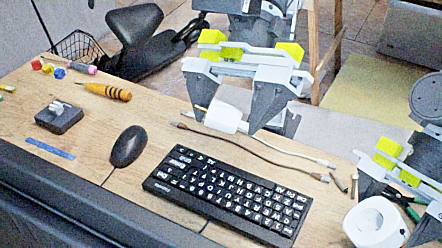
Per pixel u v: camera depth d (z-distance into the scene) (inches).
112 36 102.86
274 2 19.90
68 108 35.66
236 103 43.93
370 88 81.01
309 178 31.13
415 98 19.58
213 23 107.88
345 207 29.17
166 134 34.64
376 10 113.56
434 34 85.58
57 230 13.72
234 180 29.94
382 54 97.18
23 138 34.25
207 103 21.50
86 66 40.34
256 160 32.48
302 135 40.32
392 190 29.87
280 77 17.70
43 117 34.78
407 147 39.14
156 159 32.53
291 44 19.10
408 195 29.96
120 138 32.42
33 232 14.65
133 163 32.21
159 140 34.10
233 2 16.50
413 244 21.69
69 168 31.82
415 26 86.68
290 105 43.71
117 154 31.69
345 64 87.17
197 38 99.77
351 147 39.12
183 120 35.94
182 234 11.87
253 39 19.38
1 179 15.34
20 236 15.96
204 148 33.44
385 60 95.31
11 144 14.57
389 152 23.07
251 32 19.41
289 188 29.60
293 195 28.91
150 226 12.07
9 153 14.23
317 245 26.93
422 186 21.58
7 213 14.71
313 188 30.42
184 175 30.25
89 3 101.23
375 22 108.56
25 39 84.18
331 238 27.32
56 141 33.99
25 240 15.97
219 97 44.67
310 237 27.37
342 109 76.27
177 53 90.18
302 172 31.57
